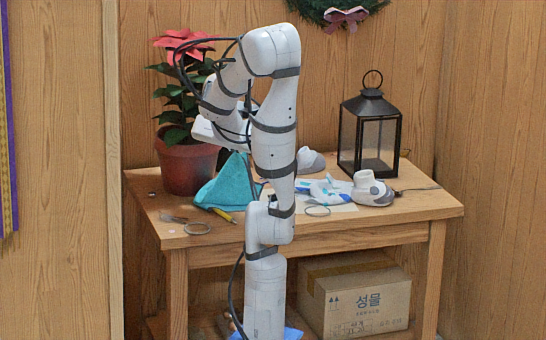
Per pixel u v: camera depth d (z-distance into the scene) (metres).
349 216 2.709
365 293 2.938
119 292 2.183
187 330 2.703
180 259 2.625
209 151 2.747
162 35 2.897
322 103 3.115
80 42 1.984
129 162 2.995
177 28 2.903
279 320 2.416
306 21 2.955
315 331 2.990
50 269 2.123
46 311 2.152
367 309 2.959
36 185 2.054
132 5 2.843
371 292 2.944
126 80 2.910
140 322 3.077
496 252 3.017
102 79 2.022
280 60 2.102
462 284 3.228
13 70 1.964
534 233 2.818
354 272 2.998
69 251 2.122
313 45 3.043
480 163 3.060
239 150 2.641
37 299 2.137
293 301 3.169
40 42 1.962
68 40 1.976
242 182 2.712
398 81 3.166
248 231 2.329
